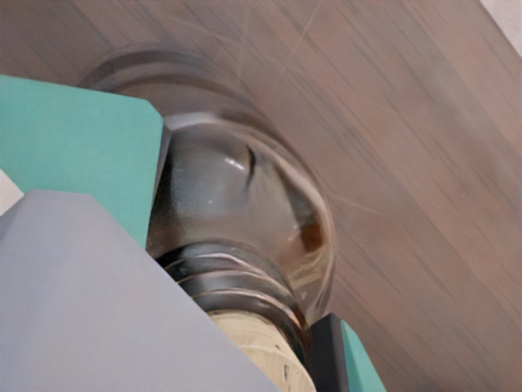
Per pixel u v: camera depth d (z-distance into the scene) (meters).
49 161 0.062
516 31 0.772
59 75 0.166
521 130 0.190
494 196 0.194
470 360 0.207
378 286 0.195
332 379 0.098
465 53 0.181
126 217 0.068
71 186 0.063
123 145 0.080
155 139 0.091
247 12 0.170
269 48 0.173
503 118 0.188
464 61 0.182
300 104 0.178
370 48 0.177
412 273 0.196
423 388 0.207
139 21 0.166
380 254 0.193
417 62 0.180
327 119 0.180
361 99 0.180
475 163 0.190
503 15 0.764
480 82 0.184
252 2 0.169
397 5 0.175
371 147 0.184
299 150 0.181
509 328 0.206
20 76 0.165
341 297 0.194
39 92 0.070
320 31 0.174
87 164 0.069
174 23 0.167
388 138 0.184
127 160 0.078
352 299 0.195
